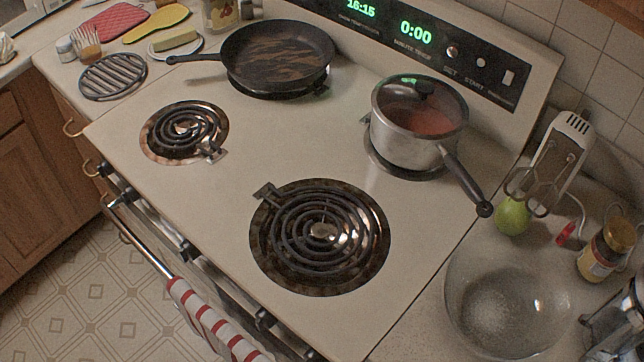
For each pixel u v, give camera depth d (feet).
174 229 2.920
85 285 5.525
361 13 3.197
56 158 4.814
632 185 2.591
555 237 2.530
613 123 2.514
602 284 2.307
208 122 3.063
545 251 2.470
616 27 2.125
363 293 2.333
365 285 2.362
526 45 2.506
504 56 2.611
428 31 2.896
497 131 2.972
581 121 2.285
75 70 3.565
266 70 3.378
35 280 5.517
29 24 4.075
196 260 2.937
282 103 3.236
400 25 3.024
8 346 4.856
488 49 2.665
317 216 2.733
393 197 2.722
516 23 2.646
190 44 3.696
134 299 5.440
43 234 5.119
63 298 5.381
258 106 3.216
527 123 2.757
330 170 2.850
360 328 2.210
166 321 5.275
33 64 3.860
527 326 2.179
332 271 2.373
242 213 2.644
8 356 4.766
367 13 3.161
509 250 2.482
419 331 2.193
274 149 2.957
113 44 3.789
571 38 2.411
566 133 2.244
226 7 3.623
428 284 2.360
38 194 4.775
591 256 2.202
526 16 2.559
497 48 2.615
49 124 4.494
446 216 2.636
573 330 2.140
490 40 2.624
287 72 3.362
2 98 3.761
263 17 3.992
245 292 2.620
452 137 2.591
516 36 2.564
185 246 2.717
